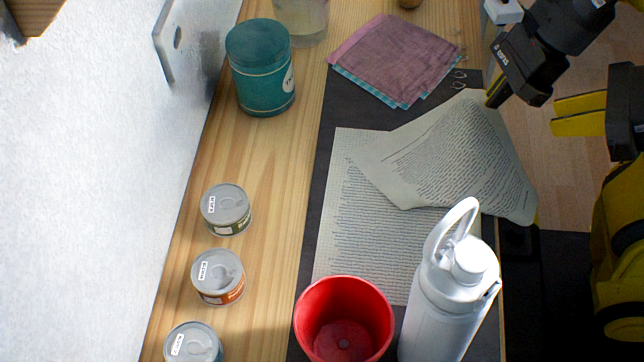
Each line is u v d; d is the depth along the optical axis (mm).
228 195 779
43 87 452
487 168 789
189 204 814
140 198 672
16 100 417
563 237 1459
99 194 567
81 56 510
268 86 846
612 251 1024
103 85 558
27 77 429
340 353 671
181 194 819
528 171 1790
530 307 1331
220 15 945
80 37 504
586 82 2003
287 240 774
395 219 783
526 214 799
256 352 686
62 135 488
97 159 558
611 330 1192
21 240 435
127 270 646
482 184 774
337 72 951
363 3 1055
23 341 442
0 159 403
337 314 690
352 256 754
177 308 723
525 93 722
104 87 561
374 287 624
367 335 684
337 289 650
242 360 681
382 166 833
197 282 706
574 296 1363
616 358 1266
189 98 824
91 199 550
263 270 750
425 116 880
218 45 949
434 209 788
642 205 896
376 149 853
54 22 459
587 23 651
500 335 683
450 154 788
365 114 895
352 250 759
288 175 836
